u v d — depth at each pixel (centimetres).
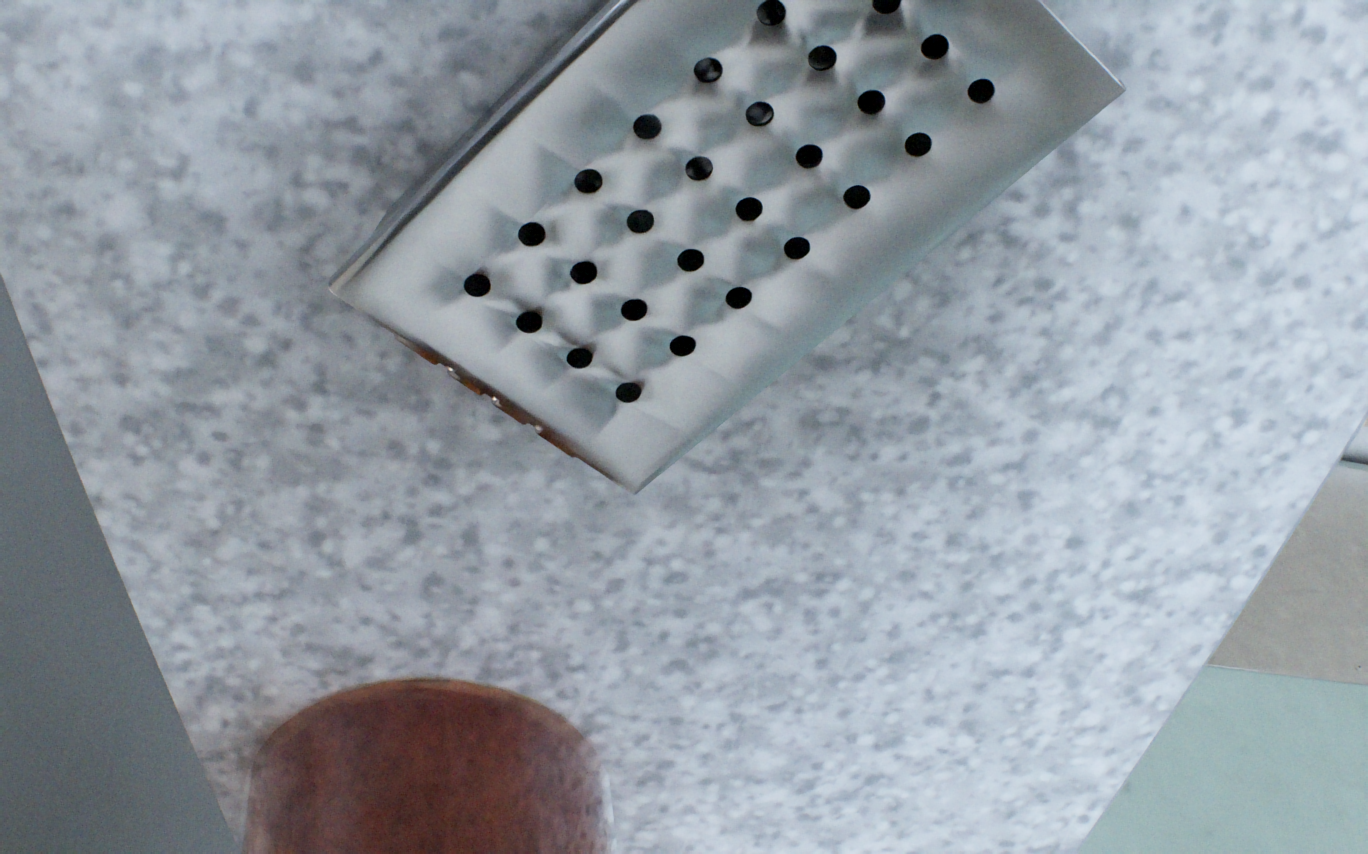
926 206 13.0
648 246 13.0
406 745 17.9
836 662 17.8
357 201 13.8
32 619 8.4
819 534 16.6
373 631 16.9
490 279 13.0
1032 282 15.0
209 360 14.6
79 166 13.3
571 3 12.9
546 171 12.5
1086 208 14.5
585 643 17.2
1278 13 13.5
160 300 14.2
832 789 19.1
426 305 13.1
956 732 18.7
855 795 19.2
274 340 14.6
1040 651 18.0
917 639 17.7
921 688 18.1
